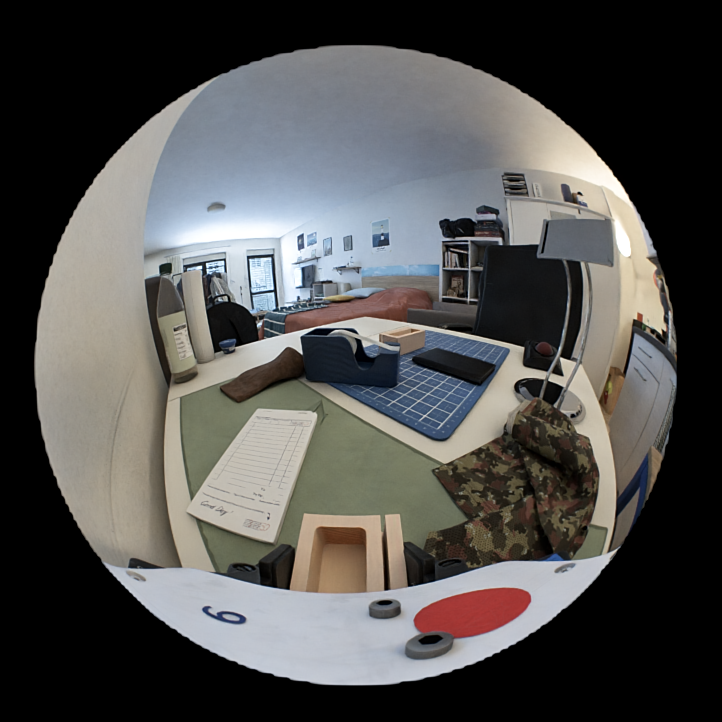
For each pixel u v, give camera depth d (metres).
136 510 0.084
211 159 1.100
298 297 5.283
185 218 2.297
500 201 1.631
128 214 0.142
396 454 0.199
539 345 0.380
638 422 0.295
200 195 1.787
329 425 0.245
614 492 0.060
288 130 1.039
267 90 0.382
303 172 1.999
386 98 0.648
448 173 1.903
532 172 1.091
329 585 0.076
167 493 0.127
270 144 1.211
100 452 0.069
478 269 1.918
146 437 0.194
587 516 0.062
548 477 0.116
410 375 0.361
